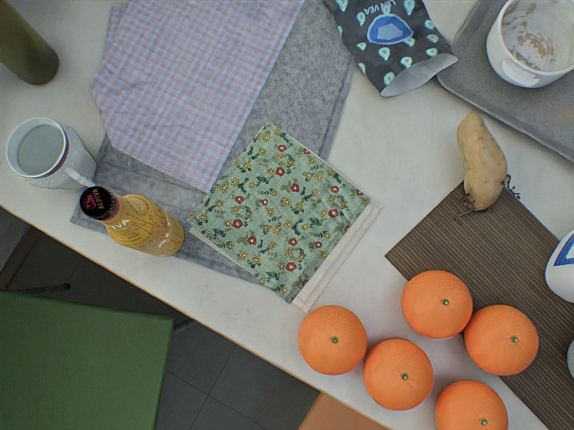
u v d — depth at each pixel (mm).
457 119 647
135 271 614
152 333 871
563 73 590
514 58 591
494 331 526
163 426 1277
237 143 638
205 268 614
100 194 393
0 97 657
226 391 1293
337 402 848
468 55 657
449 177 633
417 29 666
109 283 1345
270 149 633
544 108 643
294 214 618
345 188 627
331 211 622
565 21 628
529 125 638
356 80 658
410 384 516
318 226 618
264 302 606
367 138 643
